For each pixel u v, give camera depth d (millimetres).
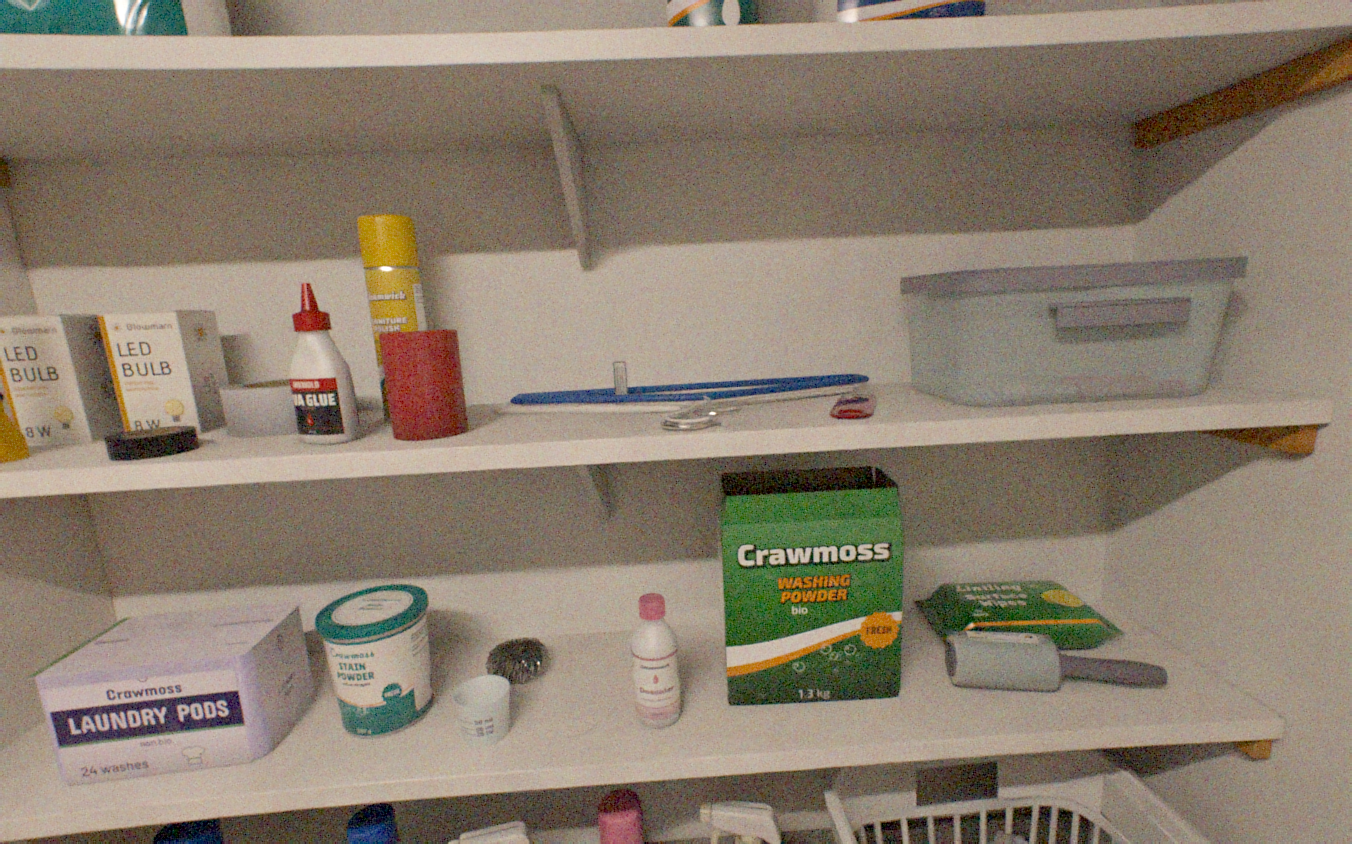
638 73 519
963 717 655
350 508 811
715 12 580
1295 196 601
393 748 646
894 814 823
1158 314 567
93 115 572
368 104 564
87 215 729
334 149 706
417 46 479
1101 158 774
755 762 617
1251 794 684
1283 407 572
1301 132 594
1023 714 655
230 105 554
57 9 526
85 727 612
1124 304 564
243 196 732
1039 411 579
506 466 547
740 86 562
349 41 476
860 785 813
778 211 766
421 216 747
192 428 585
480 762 620
